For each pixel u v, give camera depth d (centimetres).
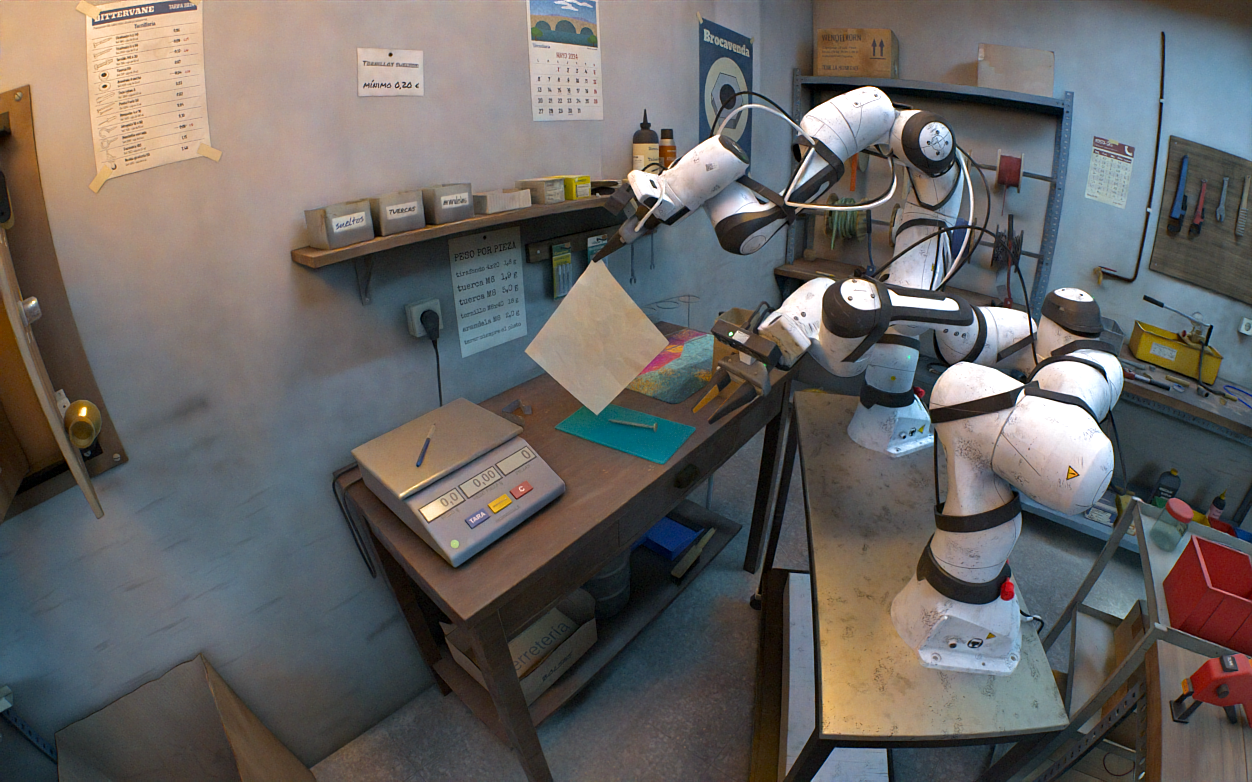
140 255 59.7
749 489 230.5
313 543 100.1
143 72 49.6
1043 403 43.2
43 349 48.7
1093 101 139.1
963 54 172.0
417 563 77.3
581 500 92.3
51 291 48.1
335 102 78.3
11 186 37.8
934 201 80.0
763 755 100.5
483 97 102.2
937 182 78.3
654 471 99.8
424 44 87.0
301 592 99.6
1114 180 145.6
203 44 55.6
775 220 82.4
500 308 125.0
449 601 70.4
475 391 126.3
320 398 94.5
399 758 116.3
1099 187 152.0
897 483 93.1
